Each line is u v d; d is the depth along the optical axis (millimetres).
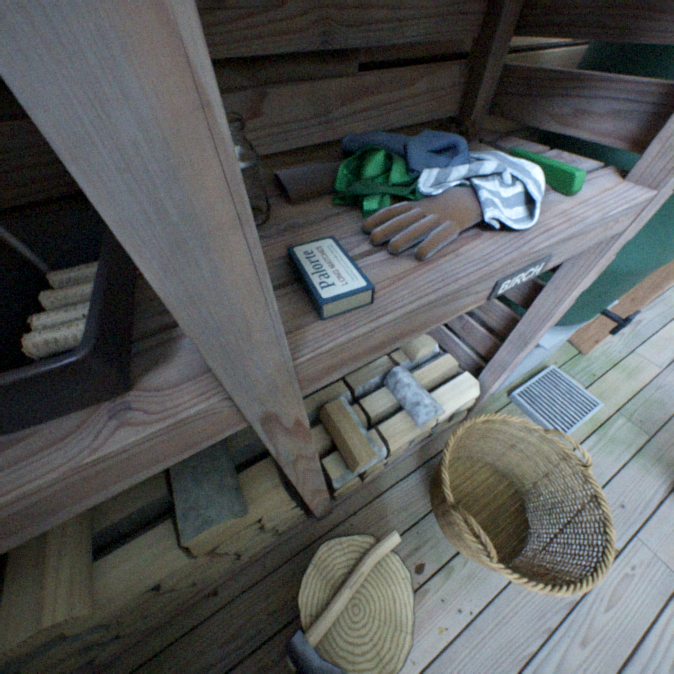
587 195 452
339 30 465
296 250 322
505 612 859
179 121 100
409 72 567
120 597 490
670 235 693
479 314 971
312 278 288
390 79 558
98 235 324
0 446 205
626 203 432
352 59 536
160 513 582
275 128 513
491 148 607
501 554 942
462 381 1004
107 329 218
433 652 809
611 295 866
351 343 277
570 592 636
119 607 511
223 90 475
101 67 83
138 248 121
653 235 693
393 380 957
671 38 423
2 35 72
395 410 997
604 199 442
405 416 923
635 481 1086
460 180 400
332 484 812
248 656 831
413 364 1088
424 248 326
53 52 77
